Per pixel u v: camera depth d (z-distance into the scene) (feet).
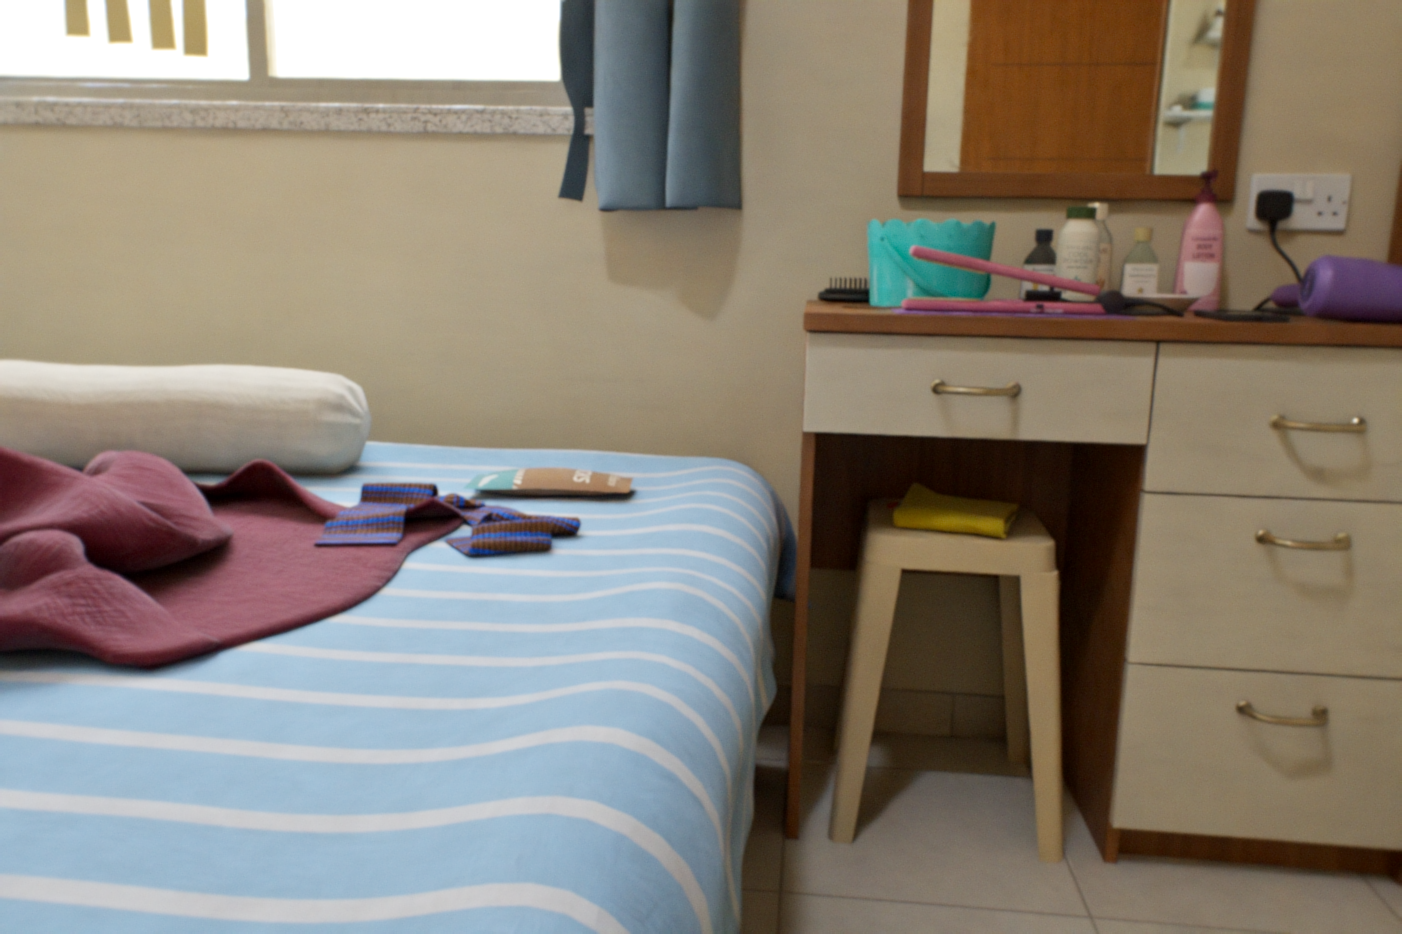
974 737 6.590
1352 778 5.001
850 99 6.034
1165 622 4.957
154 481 4.335
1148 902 4.944
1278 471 4.794
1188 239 5.750
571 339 6.417
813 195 6.142
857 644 5.267
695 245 6.253
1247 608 4.911
